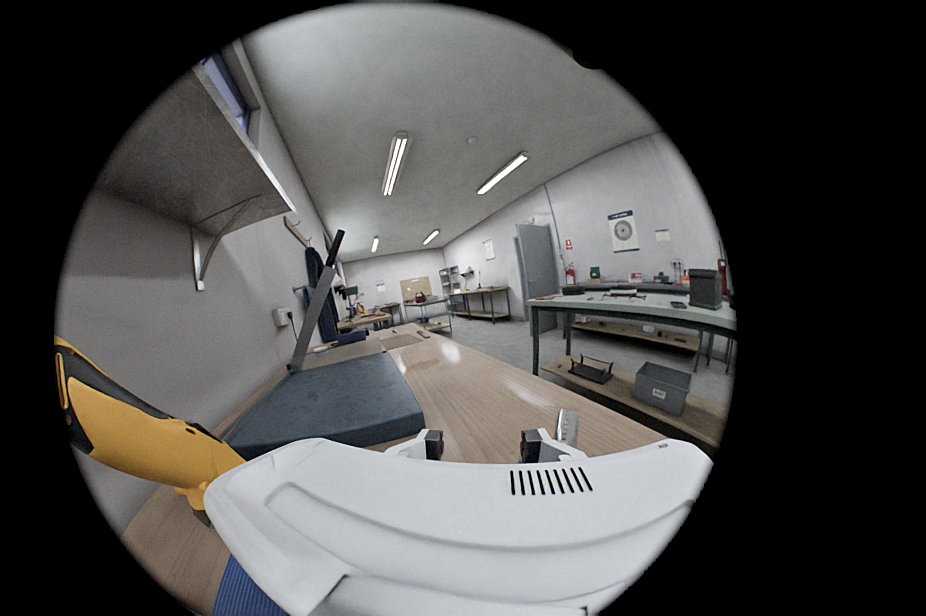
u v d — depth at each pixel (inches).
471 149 64.50
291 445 3.33
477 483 2.05
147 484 4.26
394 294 287.16
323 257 106.61
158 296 8.99
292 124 36.41
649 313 18.10
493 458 6.95
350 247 201.26
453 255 259.53
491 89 28.25
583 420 6.74
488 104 35.60
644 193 32.00
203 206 10.82
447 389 14.11
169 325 10.13
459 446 8.28
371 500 2.00
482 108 38.11
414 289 290.17
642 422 24.96
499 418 9.38
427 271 289.22
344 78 24.11
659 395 19.35
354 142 54.07
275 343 31.22
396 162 70.79
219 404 14.61
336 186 83.30
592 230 72.92
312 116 35.87
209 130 4.49
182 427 4.03
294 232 50.54
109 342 4.32
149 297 8.04
